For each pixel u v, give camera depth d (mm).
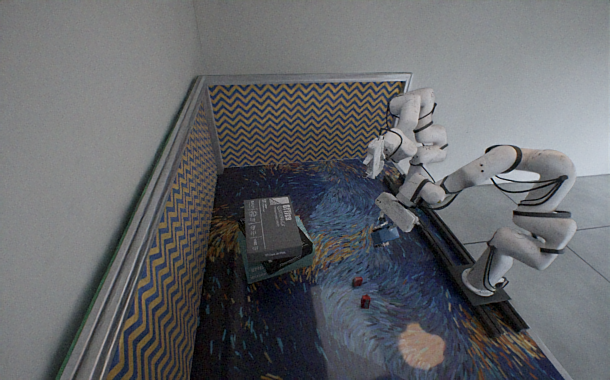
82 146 486
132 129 685
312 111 1647
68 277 426
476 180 939
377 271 1192
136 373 538
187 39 1357
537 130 2667
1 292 319
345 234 1359
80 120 487
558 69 2262
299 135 1739
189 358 871
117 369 476
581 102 2532
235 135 1661
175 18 1169
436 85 2168
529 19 1954
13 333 329
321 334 973
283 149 1786
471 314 1050
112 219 562
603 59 2273
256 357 908
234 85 1469
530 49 2105
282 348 933
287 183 1681
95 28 558
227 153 1733
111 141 583
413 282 1154
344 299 1083
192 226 1041
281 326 991
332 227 1395
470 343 965
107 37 602
